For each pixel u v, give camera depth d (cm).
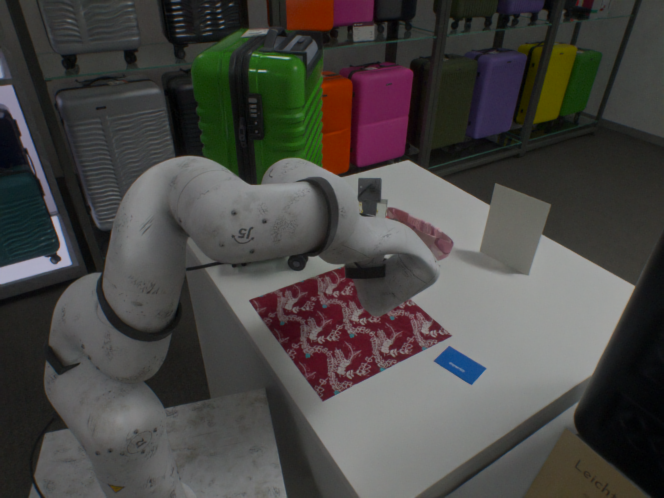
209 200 45.5
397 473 77.6
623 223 341.3
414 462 79.3
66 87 242.2
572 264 127.8
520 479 85.7
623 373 72.2
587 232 329.7
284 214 48.8
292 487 113.2
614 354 72.6
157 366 56.0
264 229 48.0
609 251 310.7
